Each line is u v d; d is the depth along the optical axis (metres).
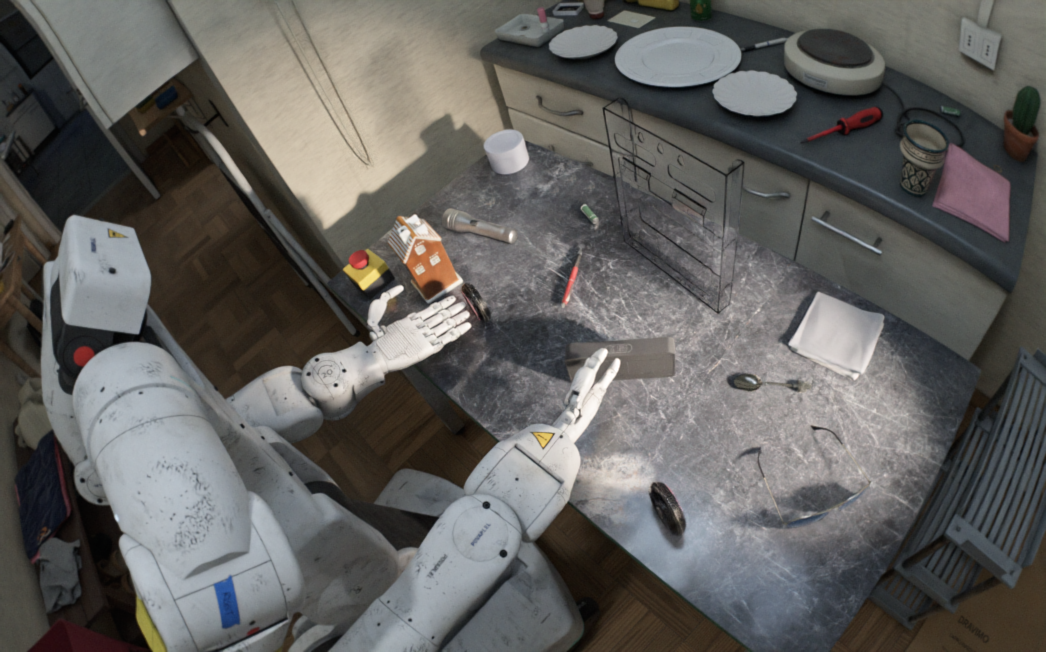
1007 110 0.716
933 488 1.203
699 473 0.754
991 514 0.687
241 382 2.091
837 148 0.847
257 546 0.313
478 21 1.355
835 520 0.663
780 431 0.758
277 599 0.314
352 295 1.128
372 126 1.321
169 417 0.329
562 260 1.047
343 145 1.294
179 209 3.073
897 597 1.130
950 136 0.807
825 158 0.840
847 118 0.854
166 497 0.287
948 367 0.732
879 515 0.647
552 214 1.128
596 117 1.240
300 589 0.326
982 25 0.661
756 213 1.067
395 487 1.256
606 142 1.281
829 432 0.736
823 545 0.649
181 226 2.942
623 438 0.813
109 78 0.871
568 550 1.447
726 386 0.820
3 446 1.528
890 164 0.800
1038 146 0.720
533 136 1.505
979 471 0.712
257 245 2.603
